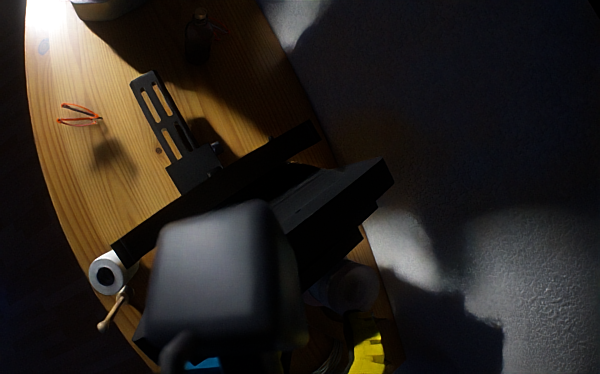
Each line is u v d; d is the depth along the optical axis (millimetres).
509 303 189
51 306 760
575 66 67
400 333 453
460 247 240
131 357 916
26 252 722
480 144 173
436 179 238
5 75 616
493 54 123
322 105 358
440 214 252
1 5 372
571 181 102
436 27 152
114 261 200
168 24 286
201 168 272
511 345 191
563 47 69
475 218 208
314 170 159
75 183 239
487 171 177
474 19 119
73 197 237
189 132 280
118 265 202
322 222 116
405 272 359
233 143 327
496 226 186
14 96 669
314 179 152
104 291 192
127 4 239
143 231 114
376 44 218
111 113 259
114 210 262
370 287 415
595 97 62
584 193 92
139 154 276
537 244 145
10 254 671
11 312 629
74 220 237
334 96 324
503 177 163
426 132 223
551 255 132
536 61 94
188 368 182
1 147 651
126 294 241
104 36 245
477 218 205
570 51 65
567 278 117
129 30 261
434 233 272
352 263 204
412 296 366
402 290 386
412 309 379
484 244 206
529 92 111
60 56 217
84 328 829
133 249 112
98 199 253
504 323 199
